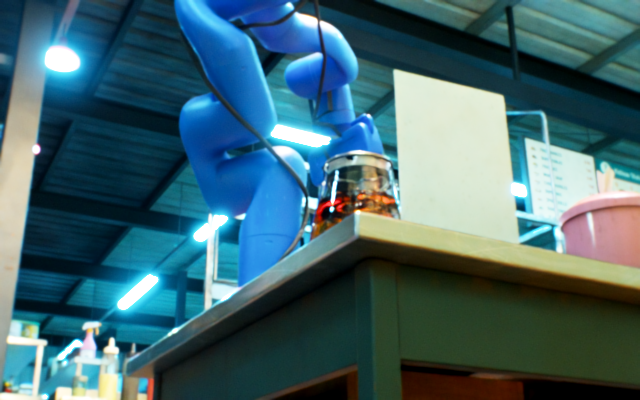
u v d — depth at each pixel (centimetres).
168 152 688.3
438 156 87.0
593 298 84.2
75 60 454.3
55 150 678.4
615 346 83.4
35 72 355.9
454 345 73.1
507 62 529.0
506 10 487.6
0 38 528.0
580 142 680.0
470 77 443.7
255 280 84.8
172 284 986.3
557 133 649.3
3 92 556.2
